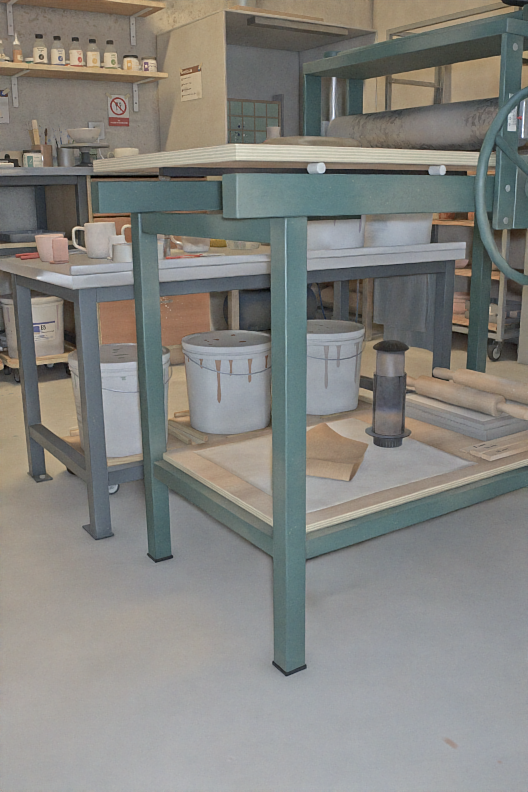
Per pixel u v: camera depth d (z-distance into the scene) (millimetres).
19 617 1464
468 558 1684
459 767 1063
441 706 1195
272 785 1037
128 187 1468
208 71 3474
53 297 3285
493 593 1534
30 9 3485
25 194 3657
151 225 1460
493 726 1146
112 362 1983
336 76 1711
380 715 1177
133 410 2030
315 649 1355
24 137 3599
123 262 1673
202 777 1053
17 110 3554
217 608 1494
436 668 1293
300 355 1152
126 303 3381
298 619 1265
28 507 1987
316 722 1164
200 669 1300
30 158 3230
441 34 1344
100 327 3340
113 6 3542
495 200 1305
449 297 2278
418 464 1544
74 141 3732
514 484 1528
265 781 1044
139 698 1224
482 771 1054
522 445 1622
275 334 1151
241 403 2222
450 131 1415
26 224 3689
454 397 1807
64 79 3642
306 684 1257
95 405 1726
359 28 3709
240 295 3907
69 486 2130
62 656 1338
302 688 1247
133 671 1295
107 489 1787
